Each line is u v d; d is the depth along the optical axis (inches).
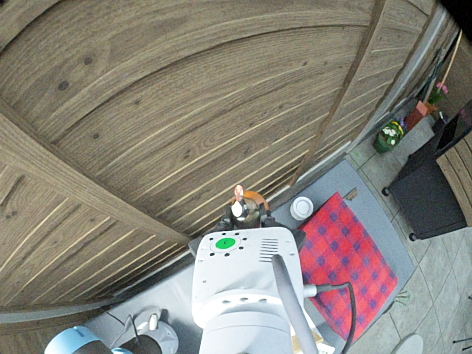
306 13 5.84
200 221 24.86
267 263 5.85
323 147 30.80
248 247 6.77
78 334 4.18
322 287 5.34
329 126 20.55
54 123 4.80
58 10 2.03
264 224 9.20
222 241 7.45
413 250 35.82
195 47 5.76
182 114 8.74
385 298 13.02
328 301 13.98
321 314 16.83
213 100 9.03
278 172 27.27
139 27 4.12
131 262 23.30
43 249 9.58
